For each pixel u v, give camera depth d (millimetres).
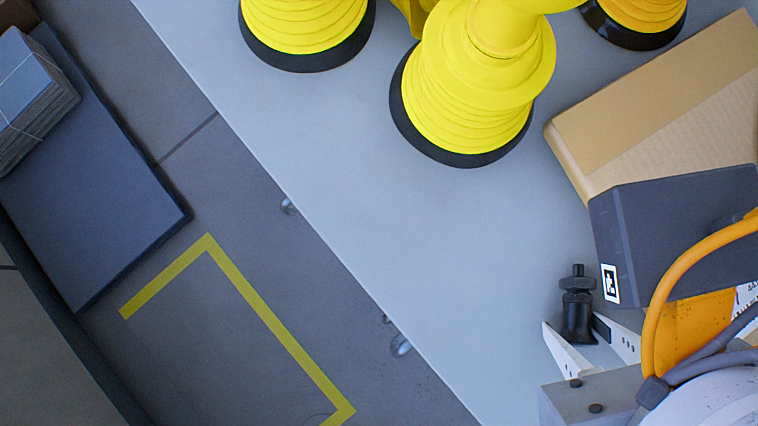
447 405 1381
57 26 1463
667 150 395
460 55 309
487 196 413
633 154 394
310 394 1377
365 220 410
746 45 406
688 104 399
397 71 416
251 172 1431
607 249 230
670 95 399
